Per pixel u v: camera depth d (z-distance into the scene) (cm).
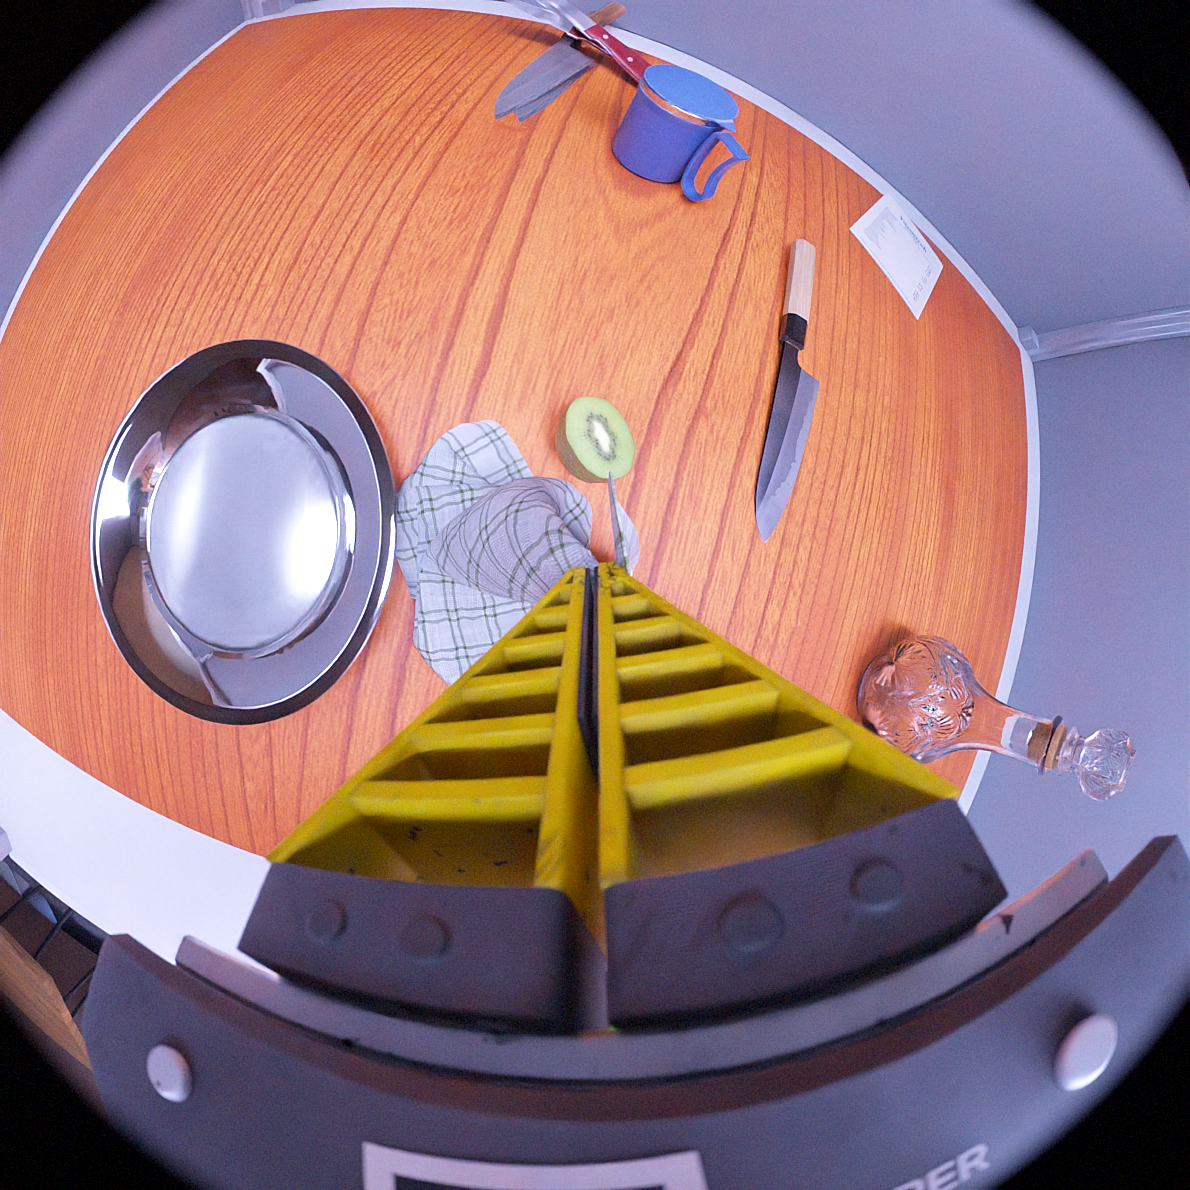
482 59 24.0
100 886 19.3
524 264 28.6
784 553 36.8
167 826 23.2
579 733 5.6
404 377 27.3
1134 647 32.7
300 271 23.8
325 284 24.6
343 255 24.6
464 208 26.7
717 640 6.5
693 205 31.9
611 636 7.3
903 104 24.6
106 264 16.3
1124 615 35.6
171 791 23.5
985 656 50.4
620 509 14.6
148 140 13.0
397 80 22.1
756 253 34.1
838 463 38.0
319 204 23.1
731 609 35.6
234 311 22.6
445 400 28.2
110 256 16.2
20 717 16.5
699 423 33.5
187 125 14.9
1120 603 36.7
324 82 19.6
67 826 18.3
